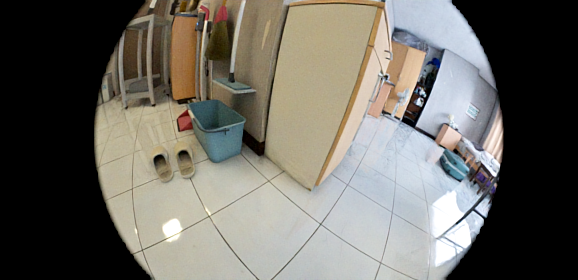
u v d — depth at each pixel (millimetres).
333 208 531
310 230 426
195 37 834
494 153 915
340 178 713
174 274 155
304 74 444
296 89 484
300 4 353
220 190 477
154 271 119
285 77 500
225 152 604
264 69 532
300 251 351
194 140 683
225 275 226
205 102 733
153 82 885
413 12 1312
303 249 358
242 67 630
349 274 288
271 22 435
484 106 1390
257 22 480
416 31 1869
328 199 571
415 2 1025
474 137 1790
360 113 541
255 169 634
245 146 769
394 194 662
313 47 391
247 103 679
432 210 556
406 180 806
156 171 397
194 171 491
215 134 507
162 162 456
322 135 470
